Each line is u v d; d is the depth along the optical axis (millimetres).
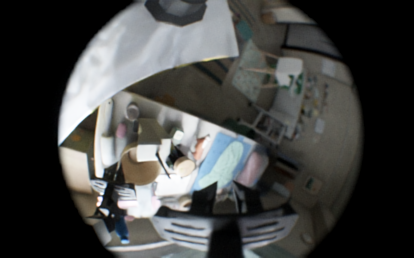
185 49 267
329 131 1711
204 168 668
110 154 265
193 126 513
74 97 106
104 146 241
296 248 545
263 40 1587
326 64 1351
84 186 356
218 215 91
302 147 2247
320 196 1529
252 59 1612
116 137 302
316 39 1303
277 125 2405
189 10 163
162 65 252
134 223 512
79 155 322
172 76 1009
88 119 566
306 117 2259
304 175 2045
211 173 731
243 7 949
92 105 159
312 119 2123
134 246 319
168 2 116
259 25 1342
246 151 941
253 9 1060
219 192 953
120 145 322
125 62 180
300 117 2273
